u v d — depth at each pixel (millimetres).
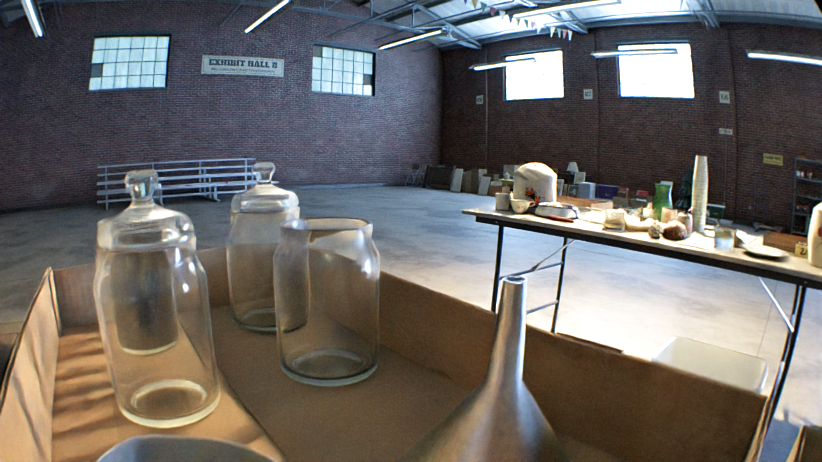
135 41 9971
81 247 4565
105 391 265
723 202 8523
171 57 10603
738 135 8000
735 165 8139
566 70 12076
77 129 9360
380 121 15097
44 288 295
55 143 9017
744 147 7907
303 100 13296
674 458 180
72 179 9508
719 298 2935
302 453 231
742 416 149
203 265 460
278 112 12884
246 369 331
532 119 13400
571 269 4039
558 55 12365
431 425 264
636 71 10314
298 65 12974
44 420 190
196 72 11149
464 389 311
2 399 130
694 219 1601
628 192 10077
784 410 1221
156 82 10637
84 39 8886
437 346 335
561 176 12296
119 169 10323
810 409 1133
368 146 14974
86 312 382
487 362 295
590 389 229
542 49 12629
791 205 6928
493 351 179
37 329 239
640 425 200
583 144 11912
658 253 1358
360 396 301
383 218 7352
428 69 15964
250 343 382
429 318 340
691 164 9287
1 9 5703
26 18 7515
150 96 10484
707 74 8406
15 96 7934
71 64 8834
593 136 11597
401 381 324
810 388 1296
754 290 3066
